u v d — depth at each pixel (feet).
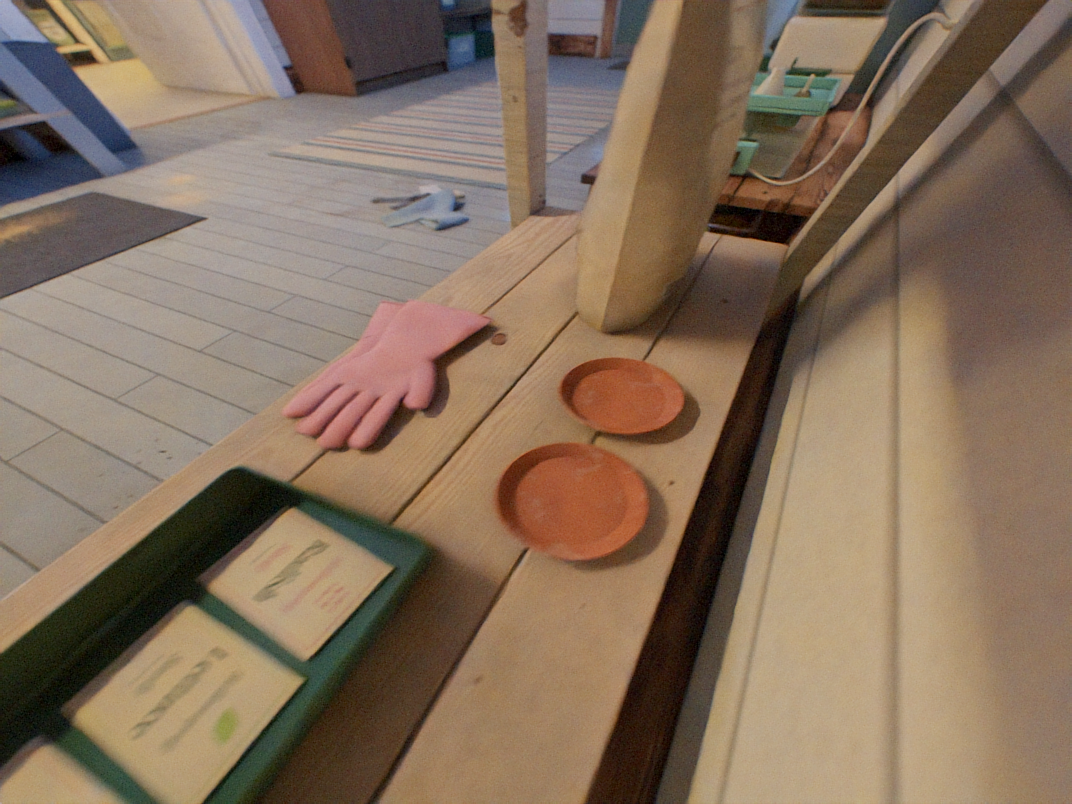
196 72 7.106
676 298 1.496
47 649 0.688
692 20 0.609
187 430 2.037
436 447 1.053
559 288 1.551
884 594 0.571
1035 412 0.503
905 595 0.538
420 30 7.285
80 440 2.003
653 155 0.794
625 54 9.097
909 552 0.569
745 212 3.107
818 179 2.105
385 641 0.755
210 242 3.408
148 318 2.687
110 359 2.412
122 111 6.508
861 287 1.301
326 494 0.965
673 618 1.176
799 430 1.156
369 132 5.483
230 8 5.895
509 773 0.630
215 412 2.116
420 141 5.181
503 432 1.084
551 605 0.793
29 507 1.758
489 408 1.144
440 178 4.292
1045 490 0.443
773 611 0.801
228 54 6.495
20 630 0.776
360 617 0.771
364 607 0.783
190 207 3.904
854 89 3.458
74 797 0.603
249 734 0.649
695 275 1.609
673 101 0.708
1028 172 0.786
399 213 3.600
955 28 1.034
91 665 0.724
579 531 0.877
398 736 0.663
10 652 0.642
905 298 0.982
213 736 0.648
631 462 1.014
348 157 4.796
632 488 0.930
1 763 0.636
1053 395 0.493
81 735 0.658
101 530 0.911
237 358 2.403
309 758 0.646
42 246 3.368
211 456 1.044
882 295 1.117
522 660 0.731
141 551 0.762
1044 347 0.541
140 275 3.061
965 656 0.429
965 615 0.452
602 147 4.963
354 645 0.636
